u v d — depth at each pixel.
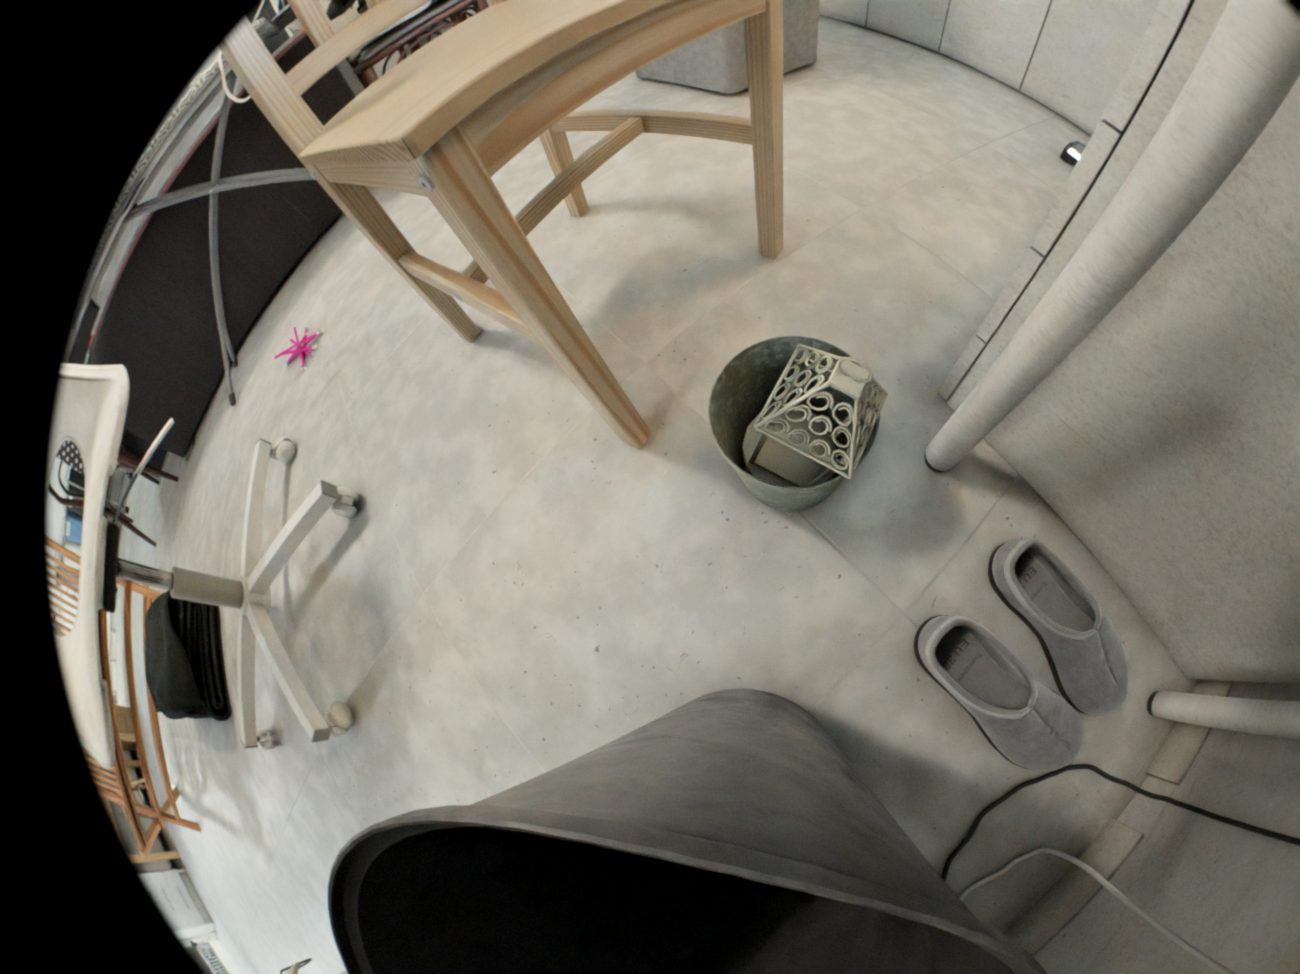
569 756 0.459
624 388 0.560
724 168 0.663
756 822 0.109
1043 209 0.647
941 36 0.769
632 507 0.524
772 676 0.480
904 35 0.839
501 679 0.479
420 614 0.496
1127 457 0.349
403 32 0.389
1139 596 0.459
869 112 0.717
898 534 0.513
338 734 0.410
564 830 0.075
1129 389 0.298
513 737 0.463
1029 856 0.409
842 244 0.611
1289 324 0.129
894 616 0.493
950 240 0.616
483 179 0.164
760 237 0.570
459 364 0.581
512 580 0.506
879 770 0.454
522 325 0.326
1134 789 0.385
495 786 0.446
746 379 0.438
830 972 0.218
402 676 0.476
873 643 0.486
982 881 0.407
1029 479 0.512
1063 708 0.413
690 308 0.586
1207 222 0.142
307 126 0.129
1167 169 0.104
